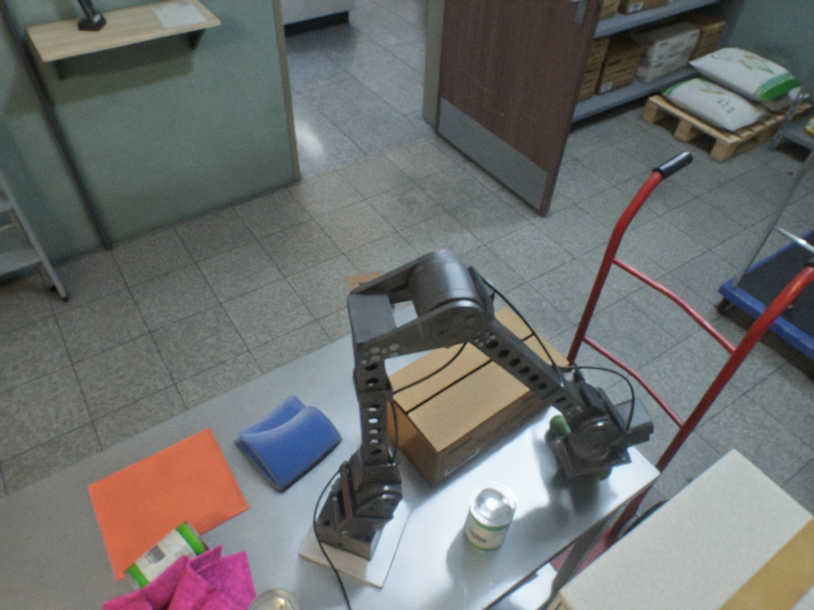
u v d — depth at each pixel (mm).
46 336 2362
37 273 2604
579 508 1042
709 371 2329
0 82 2104
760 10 3626
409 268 630
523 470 1090
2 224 2415
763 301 2365
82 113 2322
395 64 4097
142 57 2318
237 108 2678
